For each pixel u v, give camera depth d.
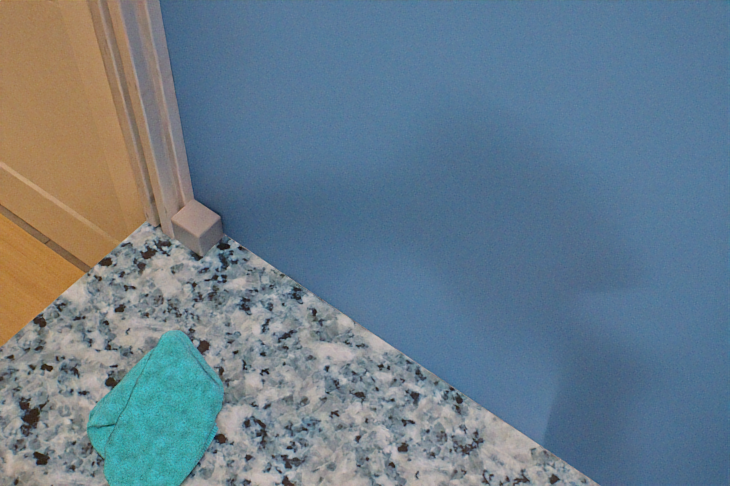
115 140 1.112
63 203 1.705
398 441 0.739
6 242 1.906
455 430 0.749
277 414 0.746
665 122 0.423
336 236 0.716
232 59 0.629
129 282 0.818
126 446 0.690
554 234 0.536
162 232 0.856
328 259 0.755
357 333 0.802
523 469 0.732
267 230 0.792
